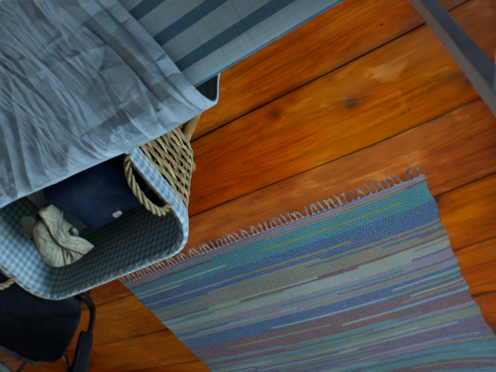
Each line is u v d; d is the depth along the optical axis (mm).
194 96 276
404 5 1028
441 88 1117
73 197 714
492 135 1152
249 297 1753
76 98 304
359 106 1198
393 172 1289
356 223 1422
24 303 1250
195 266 1722
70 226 818
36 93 310
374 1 1039
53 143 327
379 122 1211
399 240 1422
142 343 2149
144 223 824
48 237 778
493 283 1447
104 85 290
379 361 1825
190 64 273
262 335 1880
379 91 1161
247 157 1378
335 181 1353
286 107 1248
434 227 1364
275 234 1529
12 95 316
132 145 326
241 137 1340
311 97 1214
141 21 264
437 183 1276
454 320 1586
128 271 766
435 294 1528
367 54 1114
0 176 365
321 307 1692
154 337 2092
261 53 1174
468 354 1676
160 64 266
